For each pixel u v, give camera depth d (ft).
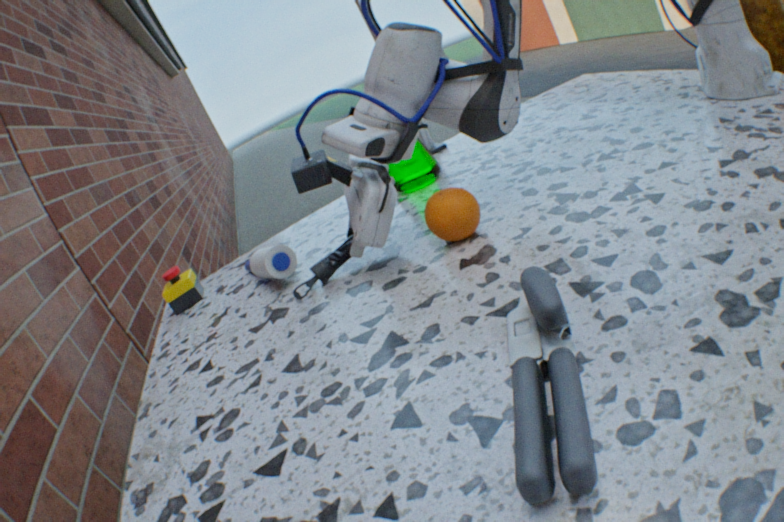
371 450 1.059
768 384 0.672
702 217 1.239
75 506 1.413
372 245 1.766
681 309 0.981
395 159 1.774
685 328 0.925
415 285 1.693
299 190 1.815
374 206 1.697
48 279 2.245
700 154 1.584
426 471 0.934
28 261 2.072
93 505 1.545
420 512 0.841
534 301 1.003
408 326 1.475
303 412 1.304
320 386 1.387
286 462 1.135
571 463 0.671
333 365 1.461
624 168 1.780
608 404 0.868
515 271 1.480
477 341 1.257
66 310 2.316
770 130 1.470
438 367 1.233
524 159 2.391
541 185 1.992
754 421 0.631
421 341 1.373
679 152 1.682
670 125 1.973
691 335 0.898
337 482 1.005
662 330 0.960
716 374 0.774
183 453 1.348
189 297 2.680
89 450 1.798
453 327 1.364
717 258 1.055
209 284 2.948
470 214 1.746
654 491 0.645
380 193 1.691
